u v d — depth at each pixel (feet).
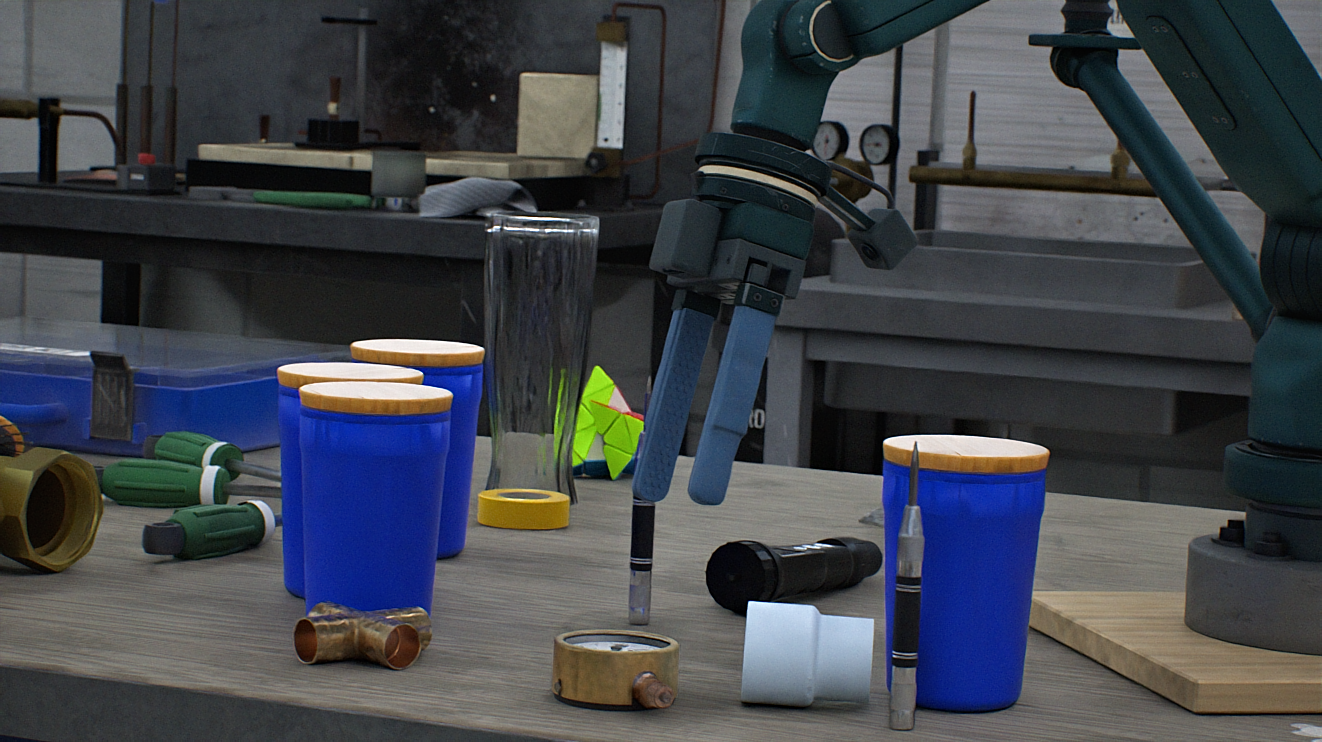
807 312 12.366
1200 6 5.499
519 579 6.448
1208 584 5.799
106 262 16.027
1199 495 14.157
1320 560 5.752
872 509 7.654
